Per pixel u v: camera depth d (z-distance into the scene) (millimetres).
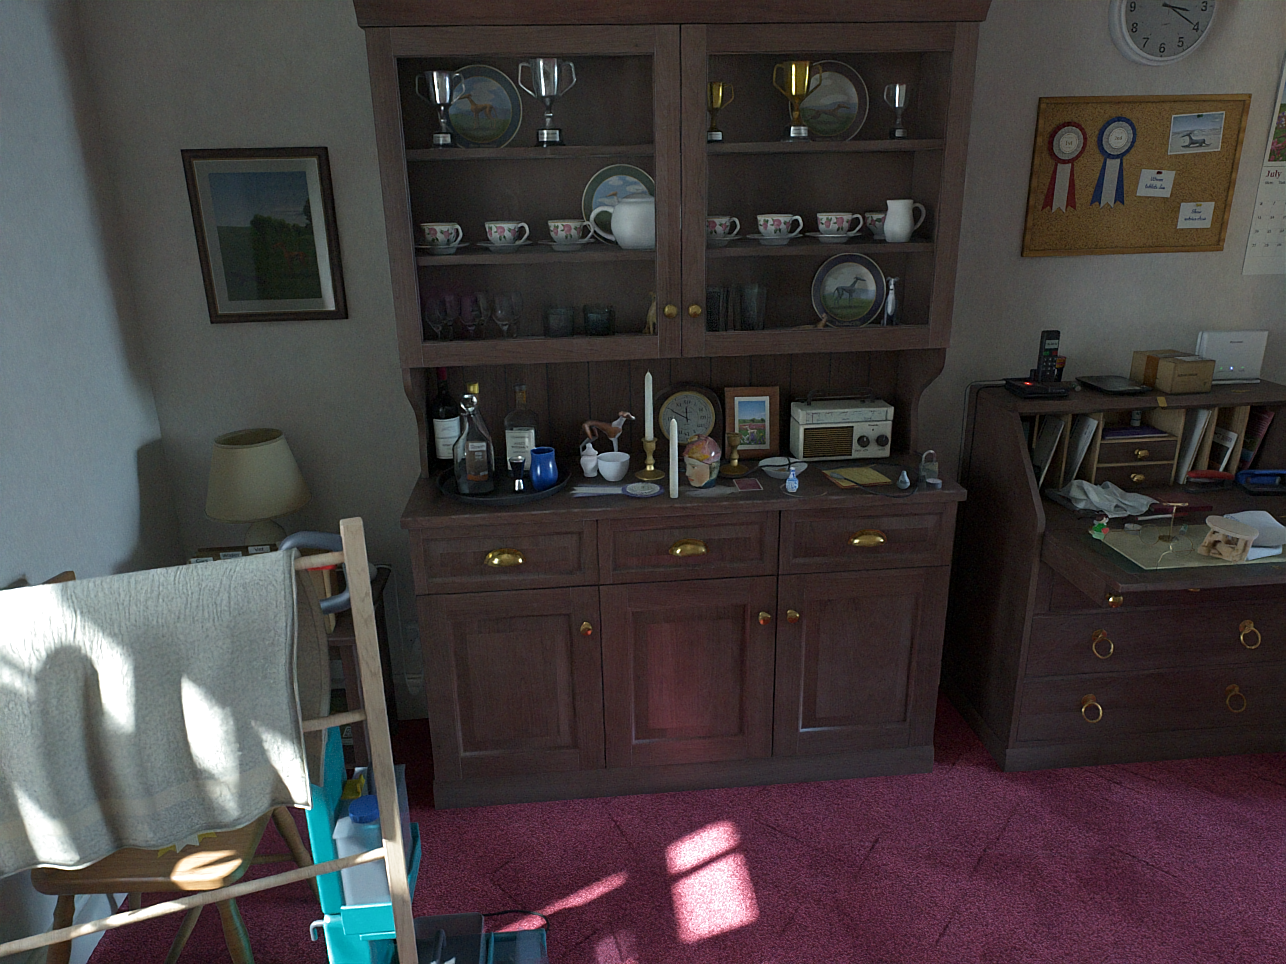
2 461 1782
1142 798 2406
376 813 1544
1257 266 2606
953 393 2653
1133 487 2569
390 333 2454
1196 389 2463
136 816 1157
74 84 2120
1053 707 2462
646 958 1949
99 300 2188
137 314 2381
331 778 1539
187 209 2310
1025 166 2461
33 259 1920
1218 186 2515
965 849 2240
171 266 2350
